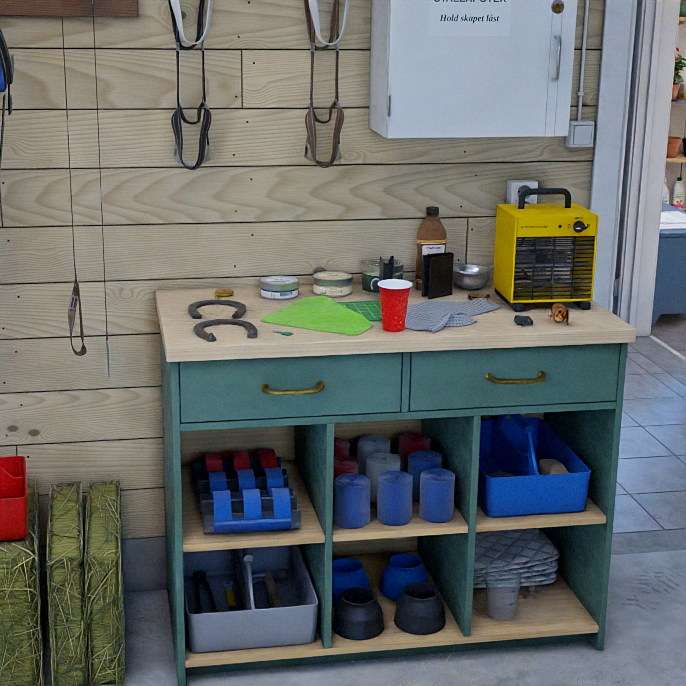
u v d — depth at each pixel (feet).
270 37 10.407
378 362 9.625
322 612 10.240
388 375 9.670
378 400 9.713
